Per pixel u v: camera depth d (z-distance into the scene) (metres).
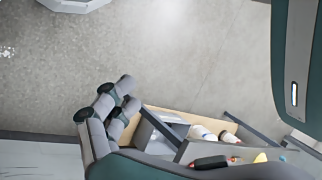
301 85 0.267
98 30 1.503
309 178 0.084
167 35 1.806
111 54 1.620
